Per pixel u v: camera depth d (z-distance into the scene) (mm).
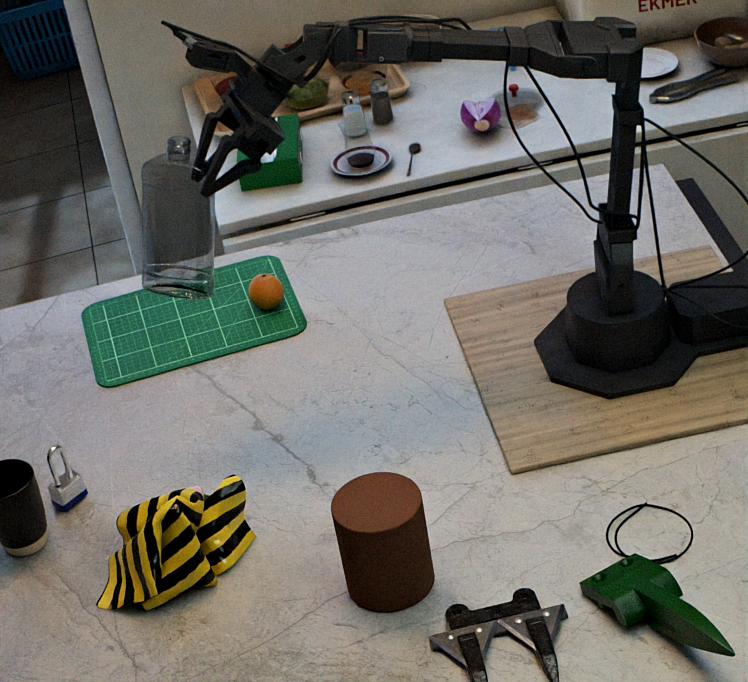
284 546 1997
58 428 2221
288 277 2391
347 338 2267
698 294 2127
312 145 2920
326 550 1982
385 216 2802
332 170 2848
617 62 1811
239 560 1991
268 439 2140
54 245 4256
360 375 2206
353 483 1867
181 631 1923
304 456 2106
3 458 2194
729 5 2998
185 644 1908
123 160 3283
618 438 2035
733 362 2109
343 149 2862
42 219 4361
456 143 2857
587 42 1824
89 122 4716
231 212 2797
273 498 2059
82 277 4126
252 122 1865
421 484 2039
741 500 1946
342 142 2913
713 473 1984
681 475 1989
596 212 2404
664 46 3024
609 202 2007
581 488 1996
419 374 2190
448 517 1992
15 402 2277
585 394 2102
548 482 2011
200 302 2373
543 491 2001
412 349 2230
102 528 2066
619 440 2032
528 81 2985
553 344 2166
